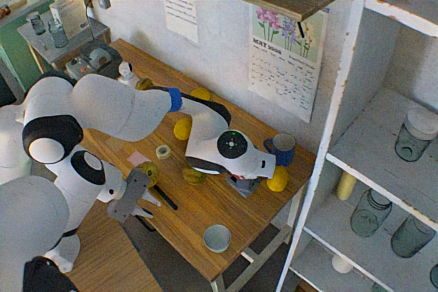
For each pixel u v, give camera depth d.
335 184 0.966
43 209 0.351
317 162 0.684
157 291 0.894
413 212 0.551
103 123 0.601
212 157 0.765
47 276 0.270
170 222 1.045
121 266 0.947
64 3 1.669
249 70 1.162
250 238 0.995
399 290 0.749
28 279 0.256
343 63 0.484
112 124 0.608
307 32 0.874
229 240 0.939
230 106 1.385
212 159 0.771
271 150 1.183
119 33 1.818
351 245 0.852
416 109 0.573
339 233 0.879
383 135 0.666
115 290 0.896
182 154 1.229
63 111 0.555
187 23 1.265
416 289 0.743
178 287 1.638
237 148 0.734
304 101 1.055
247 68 1.183
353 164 0.622
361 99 0.659
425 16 0.350
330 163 0.732
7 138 0.553
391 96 0.746
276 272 1.666
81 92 0.565
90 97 0.566
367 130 0.678
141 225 1.893
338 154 0.640
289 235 1.677
